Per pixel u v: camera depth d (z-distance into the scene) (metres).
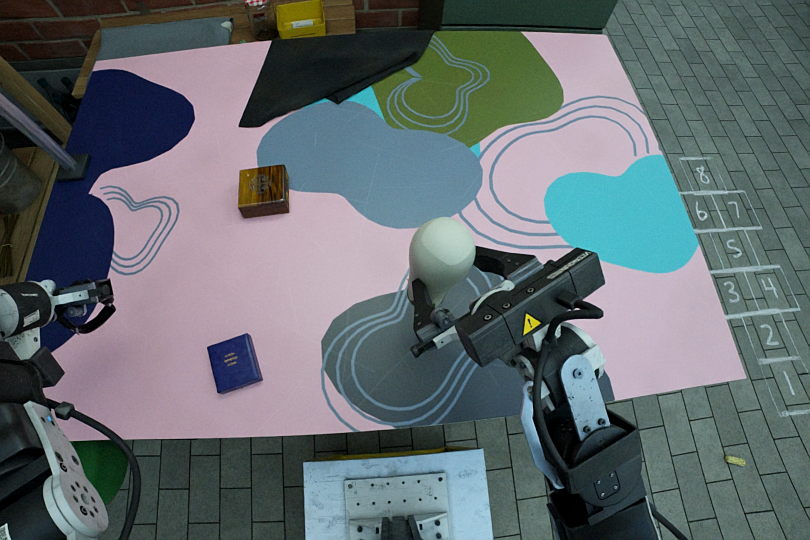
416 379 0.635
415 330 0.425
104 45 1.282
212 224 0.731
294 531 1.140
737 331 1.411
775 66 2.010
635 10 2.150
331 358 0.644
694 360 0.651
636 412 1.295
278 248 0.715
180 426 0.594
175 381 0.620
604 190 0.780
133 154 0.791
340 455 1.155
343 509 0.766
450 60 0.908
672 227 0.753
